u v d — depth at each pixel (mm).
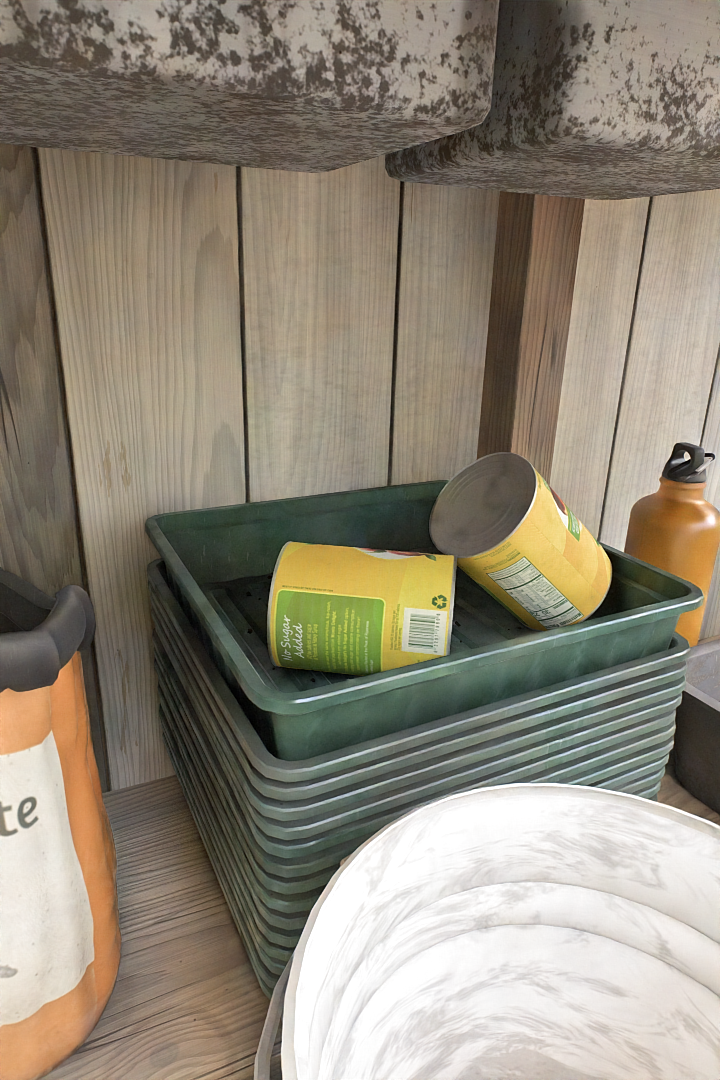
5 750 306
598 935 324
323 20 214
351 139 283
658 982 313
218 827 408
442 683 345
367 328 612
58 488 546
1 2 181
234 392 580
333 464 641
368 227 583
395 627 379
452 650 453
